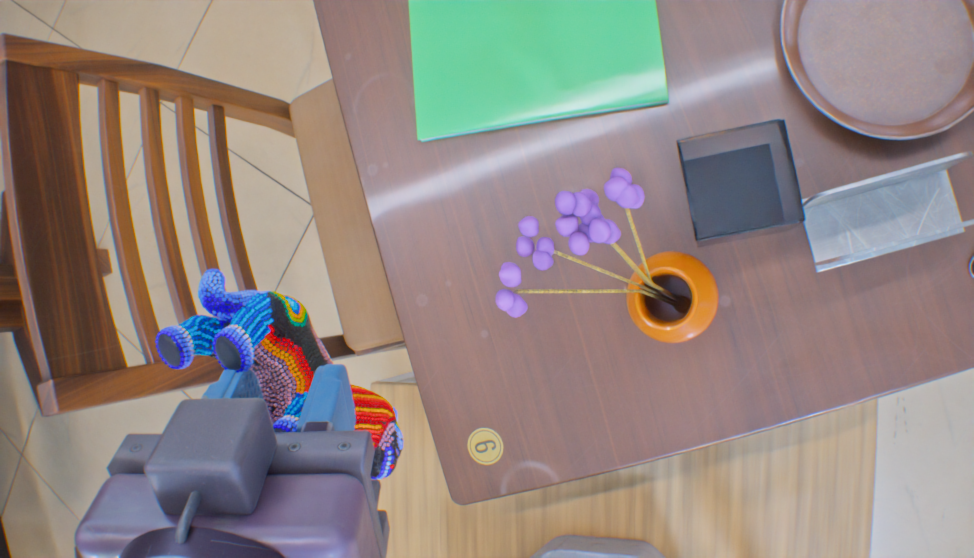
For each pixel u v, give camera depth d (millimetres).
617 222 574
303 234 1543
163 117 1689
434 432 622
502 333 604
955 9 483
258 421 209
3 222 1813
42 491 1835
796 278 527
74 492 1786
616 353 572
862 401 509
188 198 833
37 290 612
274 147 1571
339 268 986
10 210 620
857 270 512
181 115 839
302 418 252
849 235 512
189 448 195
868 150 510
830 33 515
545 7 586
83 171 697
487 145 611
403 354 1455
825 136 521
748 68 541
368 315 969
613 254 574
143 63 783
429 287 626
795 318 527
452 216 620
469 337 613
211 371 751
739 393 540
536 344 594
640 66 559
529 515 703
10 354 1886
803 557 615
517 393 598
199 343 305
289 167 1556
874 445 598
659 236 562
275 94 1575
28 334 1741
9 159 621
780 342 530
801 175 527
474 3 607
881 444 1155
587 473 577
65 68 686
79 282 657
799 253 527
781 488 625
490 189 609
